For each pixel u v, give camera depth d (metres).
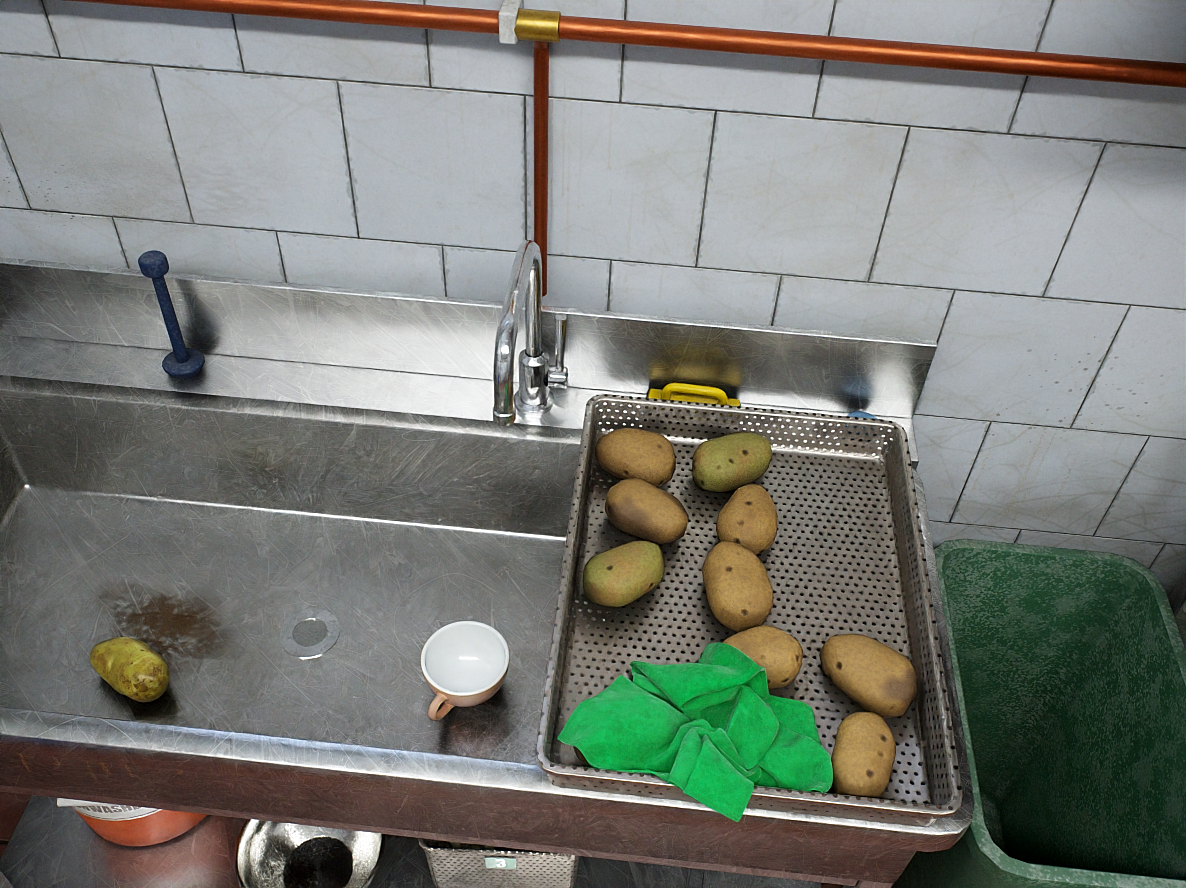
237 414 1.343
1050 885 1.120
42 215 1.335
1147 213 1.187
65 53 1.178
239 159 1.251
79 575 1.372
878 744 0.997
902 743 1.048
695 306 1.336
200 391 1.365
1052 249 1.231
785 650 1.061
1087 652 1.526
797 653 1.065
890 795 1.010
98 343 1.422
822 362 1.325
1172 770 1.290
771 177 1.201
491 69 1.143
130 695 1.226
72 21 1.151
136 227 1.334
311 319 1.356
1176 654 1.317
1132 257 1.228
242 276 1.372
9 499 1.441
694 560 1.199
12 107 1.232
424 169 1.237
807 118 1.149
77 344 1.420
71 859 1.507
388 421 1.339
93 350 1.412
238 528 1.436
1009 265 1.251
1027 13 1.049
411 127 1.201
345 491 1.422
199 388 1.369
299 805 1.132
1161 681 1.338
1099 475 1.471
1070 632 1.521
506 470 1.365
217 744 1.024
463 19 1.057
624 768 0.985
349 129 1.210
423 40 1.128
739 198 1.223
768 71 1.115
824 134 1.158
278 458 1.391
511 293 1.072
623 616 1.142
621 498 1.196
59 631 1.312
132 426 1.376
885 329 1.333
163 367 1.371
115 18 1.144
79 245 1.363
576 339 1.337
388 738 1.227
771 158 1.184
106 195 1.305
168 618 1.331
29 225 1.348
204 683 1.269
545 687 1.017
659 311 1.347
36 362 1.392
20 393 1.354
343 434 1.349
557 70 1.137
